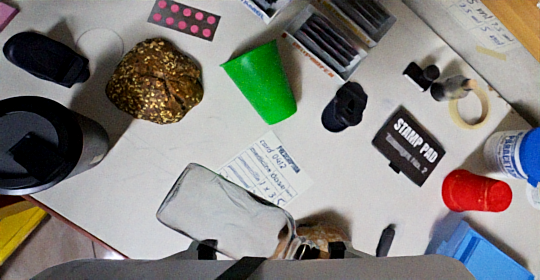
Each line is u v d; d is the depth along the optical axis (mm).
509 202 589
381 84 643
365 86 630
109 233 441
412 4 702
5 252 864
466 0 611
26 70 398
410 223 630
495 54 682
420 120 666
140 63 457
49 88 434
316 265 186
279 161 550
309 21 562
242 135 534
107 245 439
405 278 180
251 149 535
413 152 634
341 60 582
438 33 731
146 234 460
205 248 210
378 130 629
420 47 688
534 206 745
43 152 296
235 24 551
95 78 459
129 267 159
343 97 566
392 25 634
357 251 228
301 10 600
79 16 459
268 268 177
